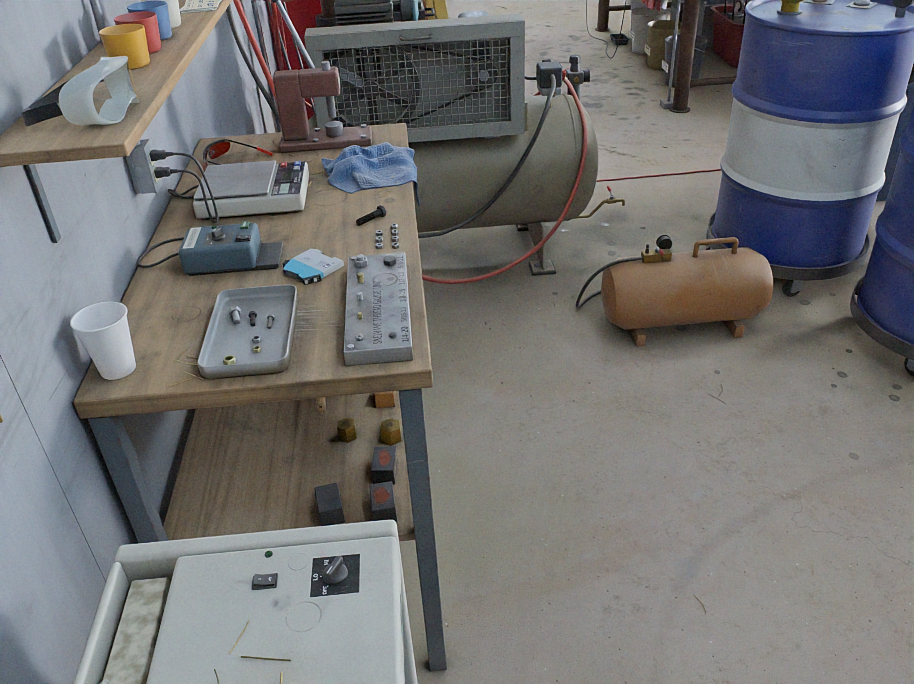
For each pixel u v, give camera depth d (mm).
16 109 1205
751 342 2835
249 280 1600
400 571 1119
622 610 1950
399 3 2857
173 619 971
